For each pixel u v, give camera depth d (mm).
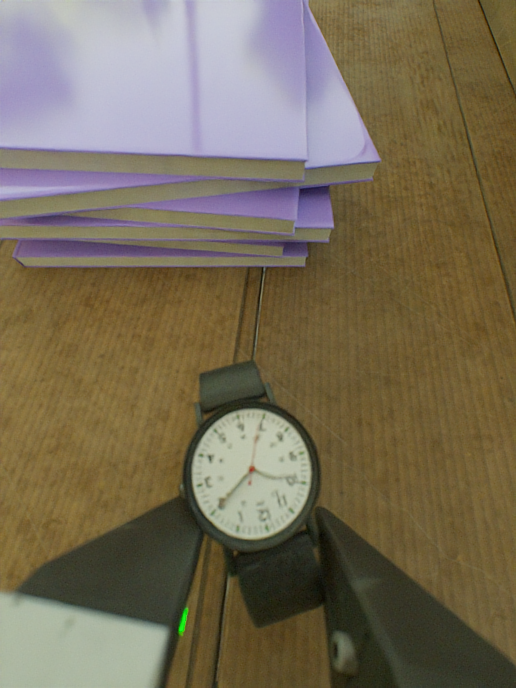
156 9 148
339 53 252
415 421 134
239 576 68
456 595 110
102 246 159
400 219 181
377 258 169
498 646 105
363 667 53
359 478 125
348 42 259
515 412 136
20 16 144
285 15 147
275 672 101
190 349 147
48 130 112
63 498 121
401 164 200
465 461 128
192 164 112
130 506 120
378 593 60
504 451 130
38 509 119
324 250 171
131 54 132
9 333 149
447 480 125
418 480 125
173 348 147
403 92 231
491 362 146
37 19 143
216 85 124
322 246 172
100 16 145
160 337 149
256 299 159
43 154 111
